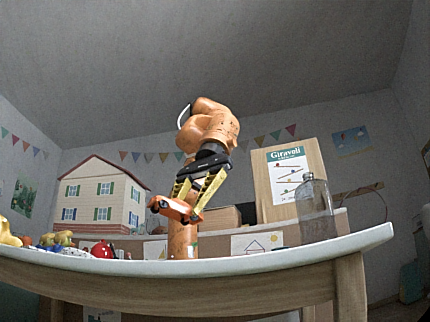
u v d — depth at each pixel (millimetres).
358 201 2479
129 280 390
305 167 1189
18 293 1025
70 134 4000
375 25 2315
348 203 2517
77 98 3333
